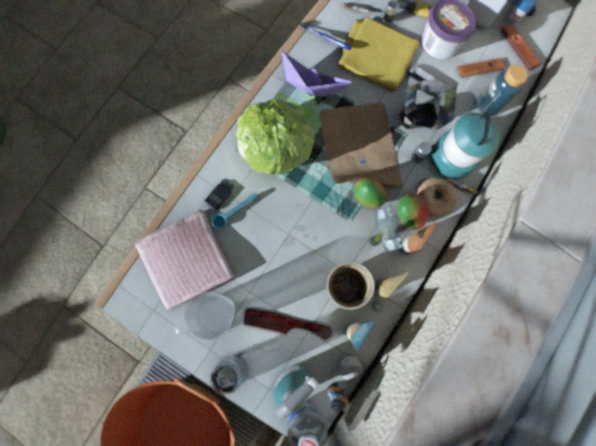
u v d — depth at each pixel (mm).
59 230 1910
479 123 902
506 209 791
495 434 621
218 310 1000
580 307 648
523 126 1022
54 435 1756
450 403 646
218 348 986
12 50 2063
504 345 661
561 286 678
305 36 1121
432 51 1096
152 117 2006
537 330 666
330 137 1071
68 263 1886
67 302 1856
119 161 1968
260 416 961
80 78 2037
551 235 692
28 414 1768
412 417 642
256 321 994
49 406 1777
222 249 1024
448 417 642
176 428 1767
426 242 1034
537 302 673
